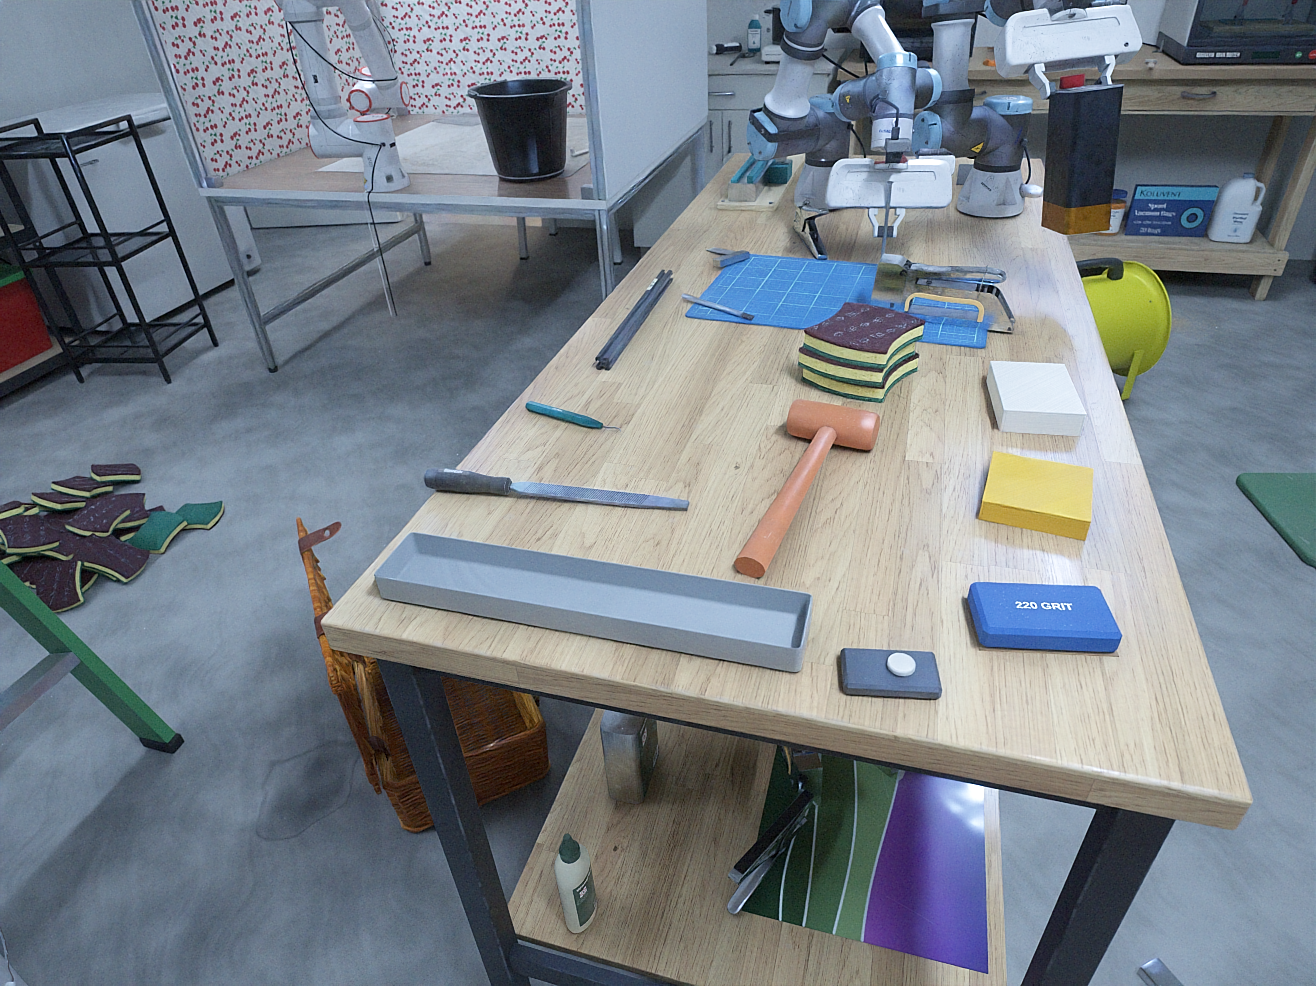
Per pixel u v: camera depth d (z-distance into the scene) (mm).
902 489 886
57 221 3320
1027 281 1352
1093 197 1163
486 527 866
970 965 1104
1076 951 756
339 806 1610
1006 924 1362
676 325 1273
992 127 1540
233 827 1583
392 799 1496
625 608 751
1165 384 2831
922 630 712
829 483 902
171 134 3646
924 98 1408
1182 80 3001
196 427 2914
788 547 814
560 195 2529
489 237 4555
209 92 2844
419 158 3035
